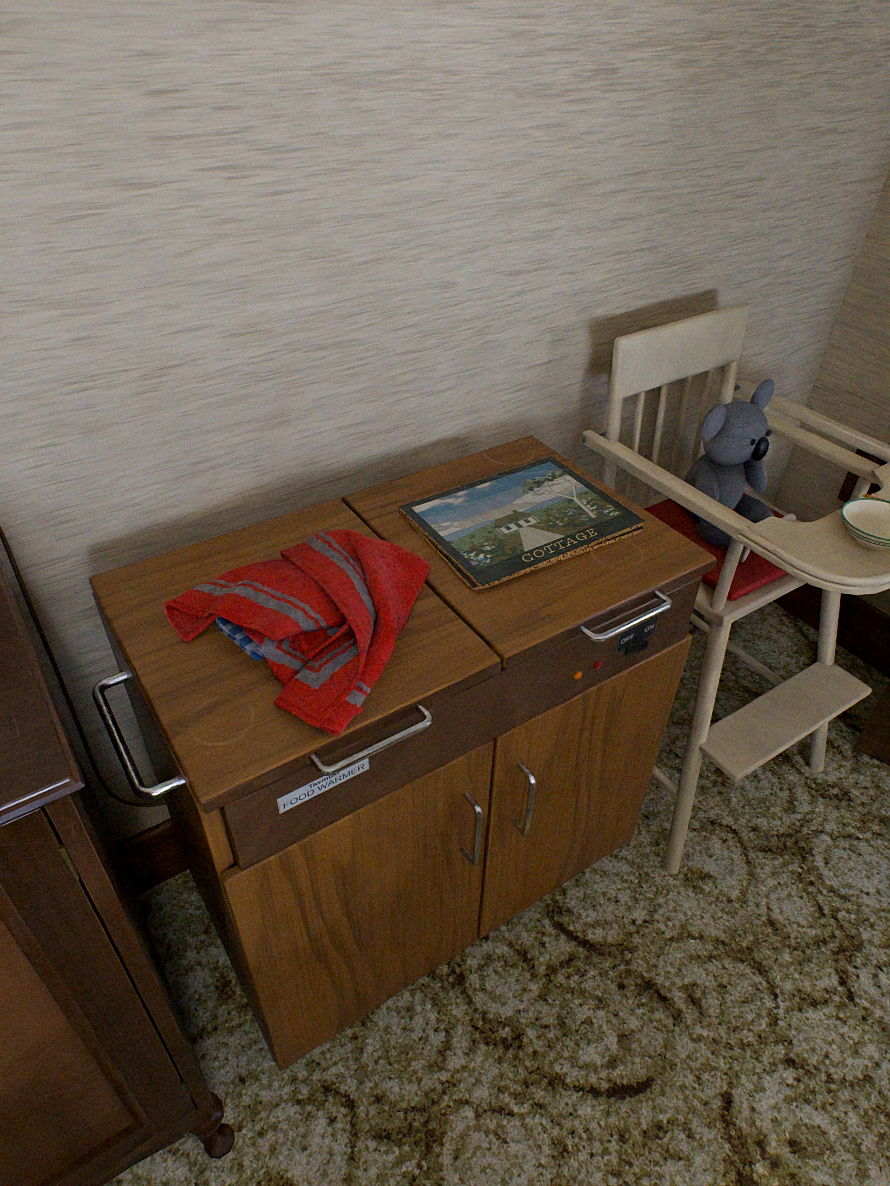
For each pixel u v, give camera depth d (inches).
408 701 33.96
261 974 39.46
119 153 34.02
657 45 46.03
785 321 68.07
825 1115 49.89
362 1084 50.65
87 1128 38.01
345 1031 53.05
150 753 47.05
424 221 43.75
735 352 58.49
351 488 51.21
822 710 59.37
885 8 54.59
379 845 39.07
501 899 51.63
